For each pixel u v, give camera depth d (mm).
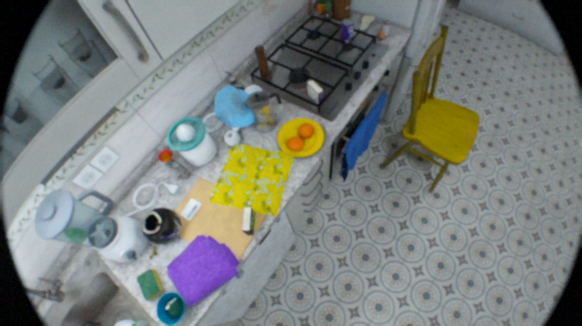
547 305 1391
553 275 1474
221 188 1025
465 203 1791
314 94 1147
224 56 1168
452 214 1766
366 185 1929
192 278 849
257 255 1128
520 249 1597
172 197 1033
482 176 1869
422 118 1623
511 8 2393
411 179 1917
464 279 1564
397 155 1796
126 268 913
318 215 1859
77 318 897
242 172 1054
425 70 1339
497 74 2318
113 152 922
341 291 1616
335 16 1435
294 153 1056
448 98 2230
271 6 1246
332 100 1177
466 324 1441
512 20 2486
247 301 1420
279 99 1049
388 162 1913
